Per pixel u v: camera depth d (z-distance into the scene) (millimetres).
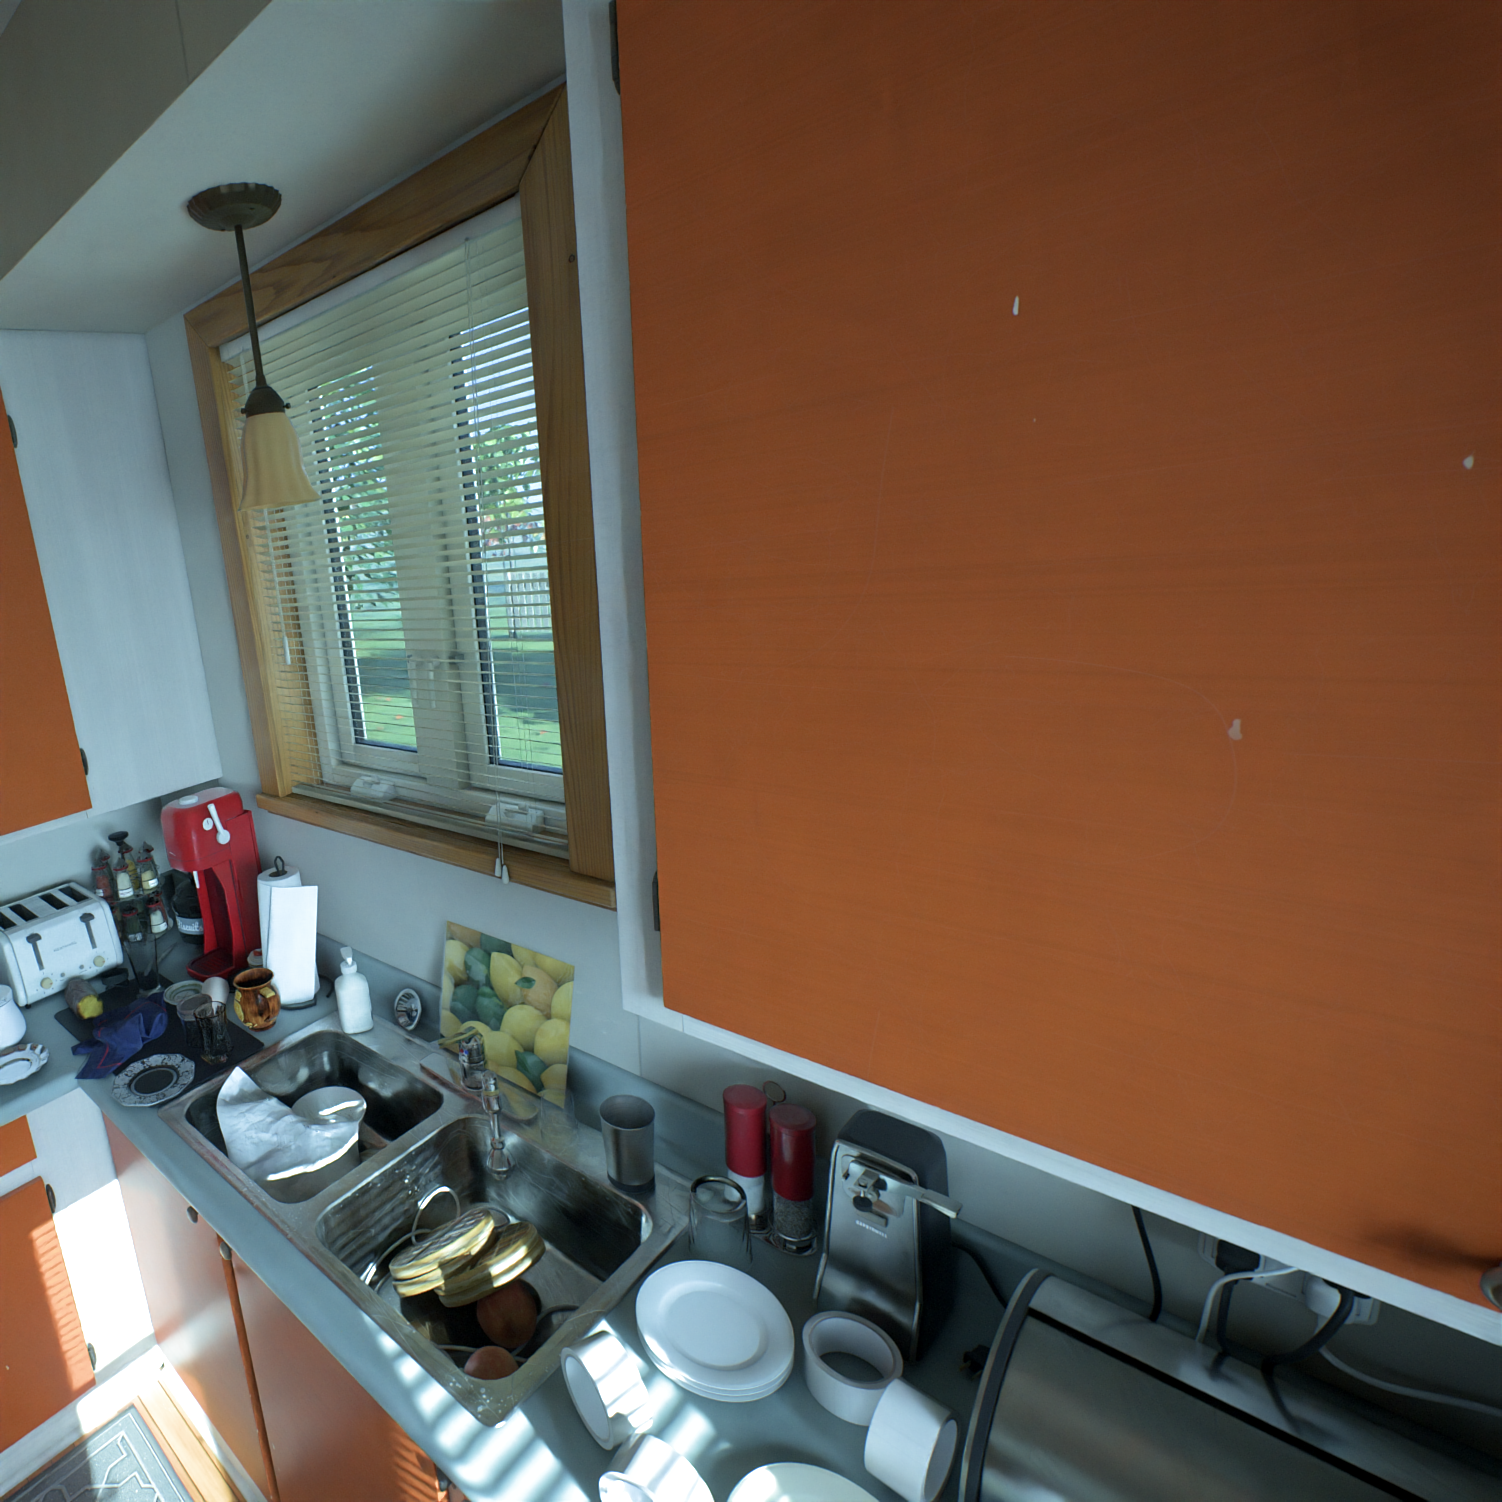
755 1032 805
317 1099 1753
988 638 585
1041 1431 755
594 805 1279
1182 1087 566
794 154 599
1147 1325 798
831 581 652
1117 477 514
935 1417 816
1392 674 452
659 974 898
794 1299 1056
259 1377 1473
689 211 662
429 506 1560
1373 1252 515
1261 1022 527
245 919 2068
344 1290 1153
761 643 706
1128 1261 910
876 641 639
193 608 2100
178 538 2052
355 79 996
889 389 592
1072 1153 626
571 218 1069
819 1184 1151
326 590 1903
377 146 1175
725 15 610
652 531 755
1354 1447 673
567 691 1263
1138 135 472
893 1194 944
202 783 2308
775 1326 991
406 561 1640
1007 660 580
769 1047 819
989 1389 782
